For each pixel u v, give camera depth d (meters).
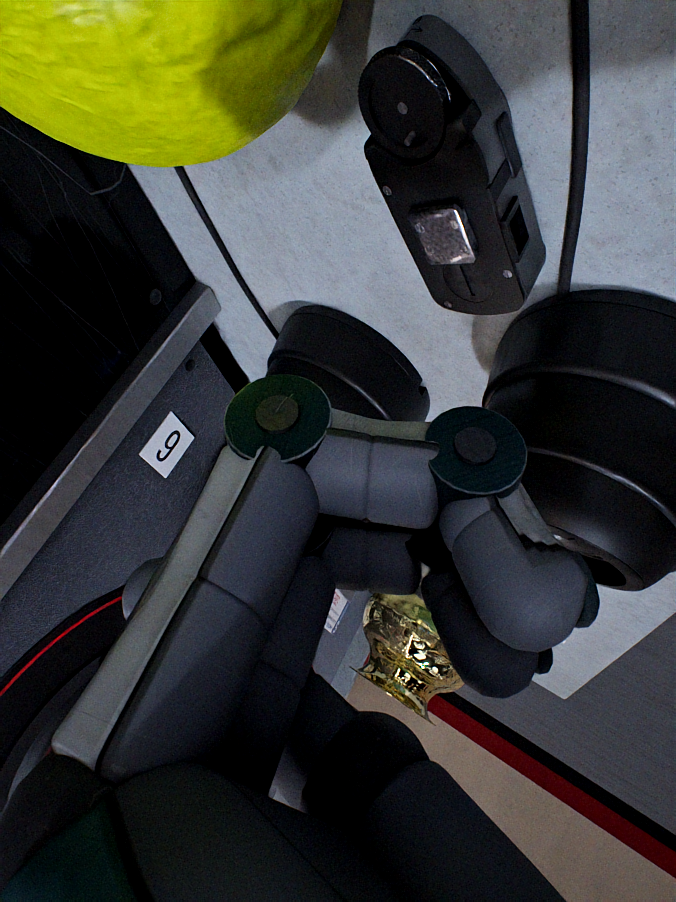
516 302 0.168
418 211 0.155
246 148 0.214
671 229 0.145
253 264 0.284
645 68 0.119
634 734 1.747
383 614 0.613
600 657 0.519
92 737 0.052
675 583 0.309
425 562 0.081
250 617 0.062
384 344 0.267
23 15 0.084
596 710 1.801
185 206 0.275
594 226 0.157
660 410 0.155
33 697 0.334
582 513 0.157
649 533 0.155
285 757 0.084
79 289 0.272
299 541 0.071
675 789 1.659
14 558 0.278
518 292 0.164
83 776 0.050
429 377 0.277
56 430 0.288
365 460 0.073
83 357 0.287
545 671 0.077
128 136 0.109
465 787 1.779
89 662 0.365
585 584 0.064
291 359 0.275
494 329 0.218
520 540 0.066
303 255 0.252
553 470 0.162
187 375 0.358
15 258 0.241
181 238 0.305
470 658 0.075
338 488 0.074
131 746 0.051
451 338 0.240
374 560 0.084
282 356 0.281
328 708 0.087
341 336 0.266
